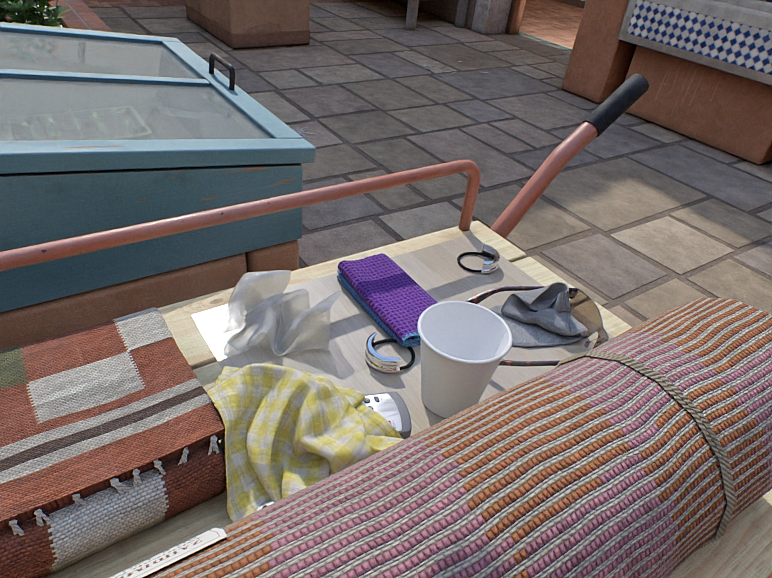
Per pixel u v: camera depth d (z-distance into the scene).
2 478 0.401
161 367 0.504
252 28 3.481
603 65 3.142
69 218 0.676
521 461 0.328
